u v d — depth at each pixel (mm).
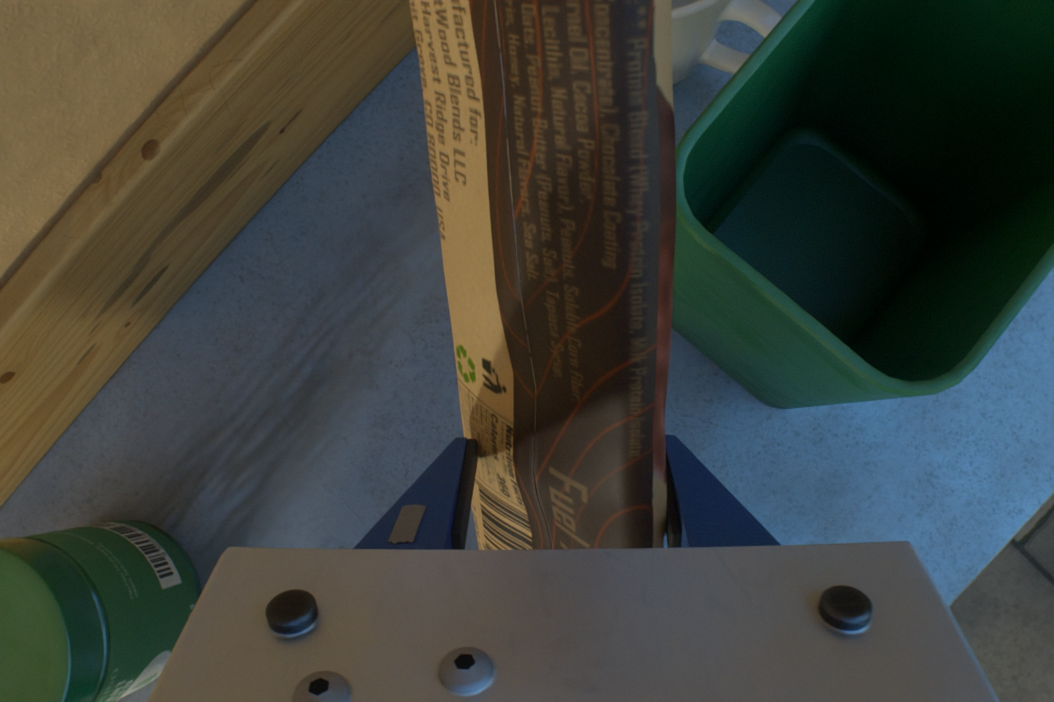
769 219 392
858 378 208
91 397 432
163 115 334
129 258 370
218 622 91
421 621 91
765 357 280
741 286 218
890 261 383
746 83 216
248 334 427
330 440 416
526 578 97
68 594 321
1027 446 373
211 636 89
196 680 83
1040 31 227
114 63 304
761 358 287
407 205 421
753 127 291
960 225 336
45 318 351
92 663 323
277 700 81
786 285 389
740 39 406
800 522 384
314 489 415
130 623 353
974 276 253
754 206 394
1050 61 234
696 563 98
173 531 424
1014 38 238
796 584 94
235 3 331
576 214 118
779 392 320
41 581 314
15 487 434
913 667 82
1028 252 215
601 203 114
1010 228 254
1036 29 227
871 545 99
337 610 92
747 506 388
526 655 86
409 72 427
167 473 427
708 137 226
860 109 346
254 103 358
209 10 323
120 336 412
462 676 82
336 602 94
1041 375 375
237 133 365
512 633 89
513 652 86
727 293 239
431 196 420
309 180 429
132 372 434
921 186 363
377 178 424
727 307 256
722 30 407
